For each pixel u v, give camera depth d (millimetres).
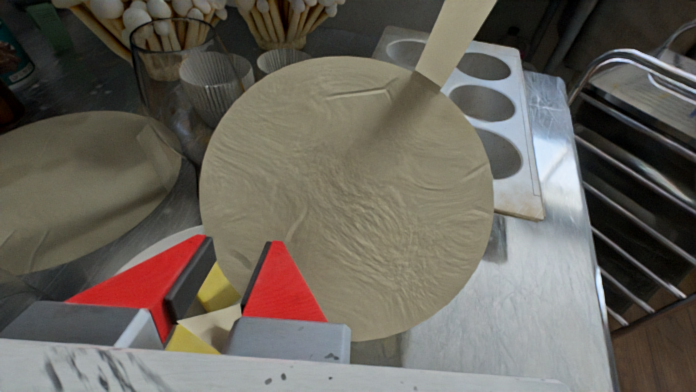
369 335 141
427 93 173
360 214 154
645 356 1112
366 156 161
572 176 331
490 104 371
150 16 315
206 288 193
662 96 554
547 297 242
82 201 267
